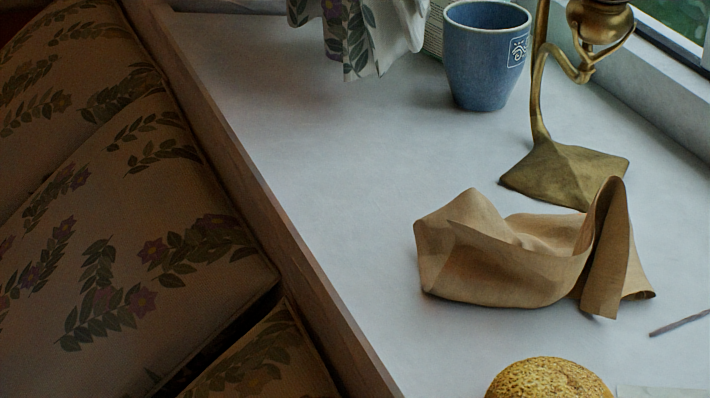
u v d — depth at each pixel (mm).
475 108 974
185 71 1067
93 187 1144
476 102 968
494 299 717
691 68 943
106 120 1309
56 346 1016
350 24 911
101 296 1018
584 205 833
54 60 1405
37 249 1132
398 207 834
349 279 751
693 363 679
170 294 982
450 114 974
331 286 745
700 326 712
